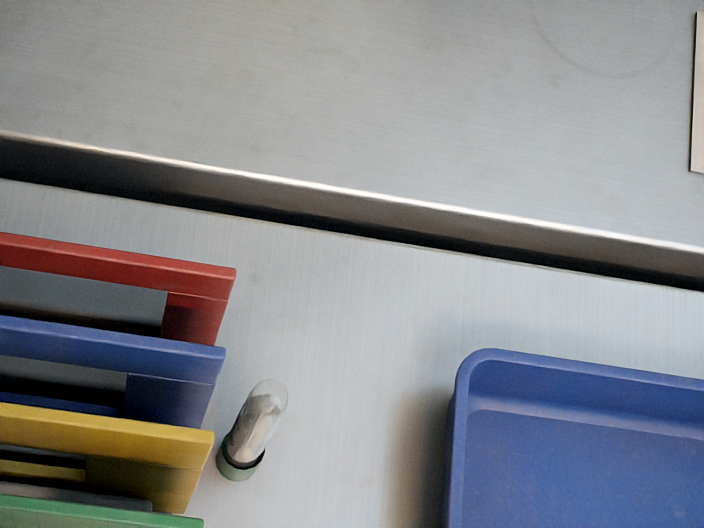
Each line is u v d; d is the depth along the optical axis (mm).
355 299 604
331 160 627
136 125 613
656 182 660
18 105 604
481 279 620
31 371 510
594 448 598
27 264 453
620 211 650
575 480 591
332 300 601
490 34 672
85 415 422
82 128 607
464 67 661
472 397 593
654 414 603
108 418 423
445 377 599
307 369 587
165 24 635
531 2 684
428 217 640
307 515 563
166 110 619
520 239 655
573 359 615
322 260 607
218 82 630
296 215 651
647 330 629
